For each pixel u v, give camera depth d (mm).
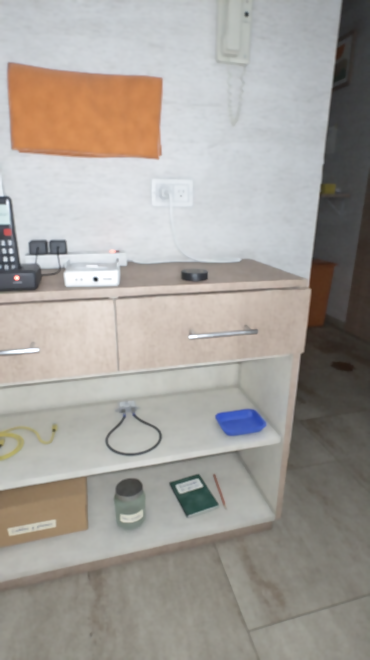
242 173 1088
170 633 889
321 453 1528
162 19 918
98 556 976
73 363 772
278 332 880
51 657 840
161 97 900
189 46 951
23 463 915
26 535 999
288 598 970
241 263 1081
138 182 1022
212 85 994
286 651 856
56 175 965
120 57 920
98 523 1068
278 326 874
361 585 1005
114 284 777
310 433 1658
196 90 987
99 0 874
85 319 750
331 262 2917
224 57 960
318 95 1074
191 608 944
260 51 998
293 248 1207
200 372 1251
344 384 2104
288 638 882
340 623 914
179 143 1018
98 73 868
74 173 974
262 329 866
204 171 1058
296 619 922
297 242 1204
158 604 952
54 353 755
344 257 2878
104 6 880
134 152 915
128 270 958
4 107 891
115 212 1031
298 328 891
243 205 1119
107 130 885
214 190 1083
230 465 1307
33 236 996
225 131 1039
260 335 869
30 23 854
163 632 891
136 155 920
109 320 764
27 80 819
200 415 1126
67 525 1023
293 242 1201
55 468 899
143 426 1069
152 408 1161
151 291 787
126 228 1052
